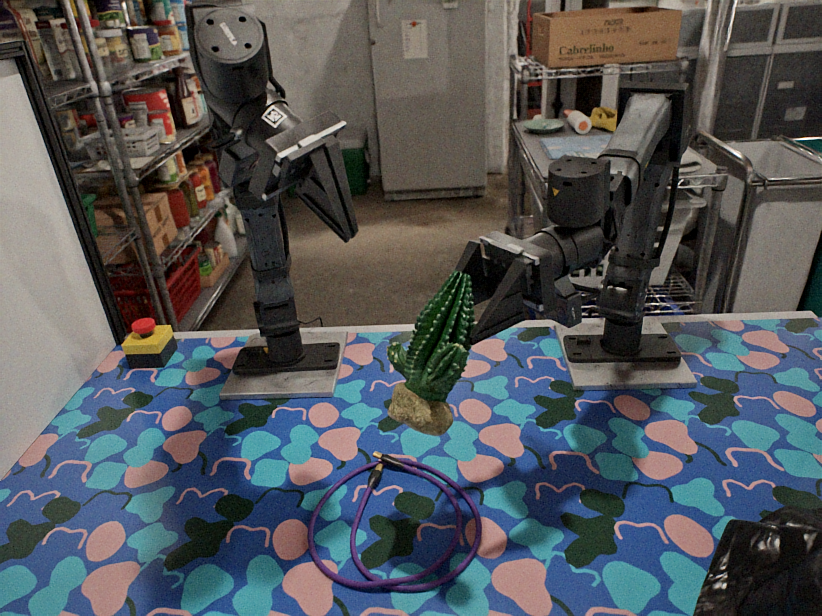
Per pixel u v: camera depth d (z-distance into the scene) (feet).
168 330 3.759
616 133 2.670
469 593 2.229
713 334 3.625
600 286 3.244
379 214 12.422
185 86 7.956
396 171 12.435
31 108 3.225
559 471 2.733
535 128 6.293
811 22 8.878
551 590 2.218
